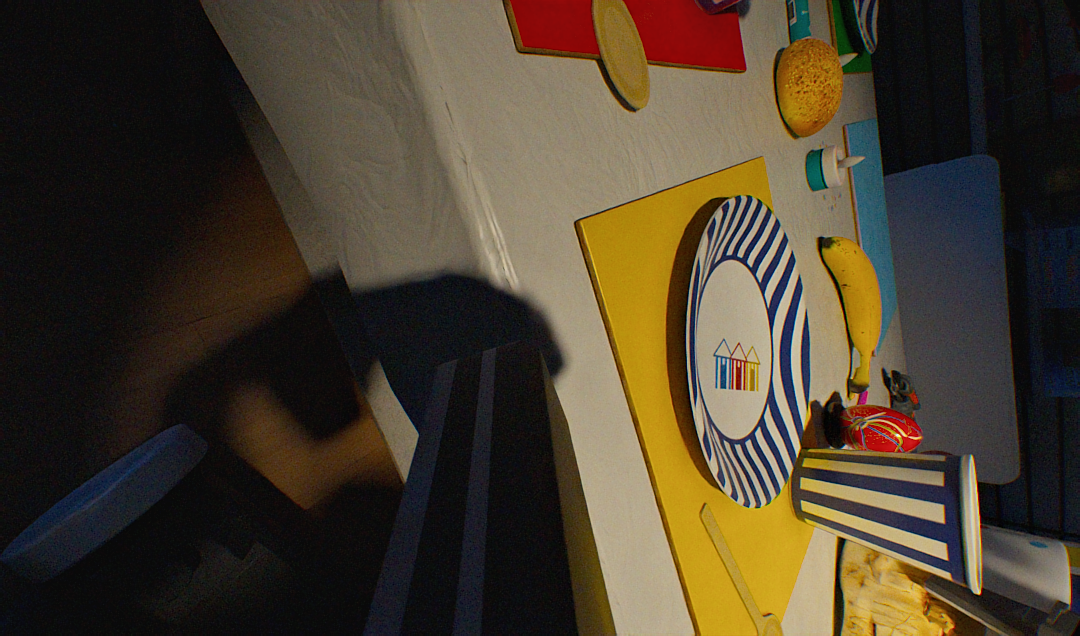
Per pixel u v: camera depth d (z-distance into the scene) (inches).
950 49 63.87
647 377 7.21
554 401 2.24
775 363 11.27
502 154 5.49
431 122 5.32
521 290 5.62
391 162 6.09
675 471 7.70
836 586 15.00
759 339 10.69
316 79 6.21
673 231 8.03
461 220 5.68
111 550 18.59
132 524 20.12
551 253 6.02
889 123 71.26
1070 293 58.08
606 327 6.68
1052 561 16.00
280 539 22.65
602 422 6.59
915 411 42.46
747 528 9.74
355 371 24.23
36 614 17.10
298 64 6.27
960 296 40.88
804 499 11.34
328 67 6.00
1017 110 61.72
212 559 19.62
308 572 23.16
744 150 11.07
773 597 10.60
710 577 8.43
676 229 8.11
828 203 16.82
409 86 5.32
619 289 6.78
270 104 7.08
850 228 19.29
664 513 7.45
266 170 21.64
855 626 13.75
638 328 7.09
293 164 7.59
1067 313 65.94
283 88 6.67
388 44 5.27
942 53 64.54
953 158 67.85
